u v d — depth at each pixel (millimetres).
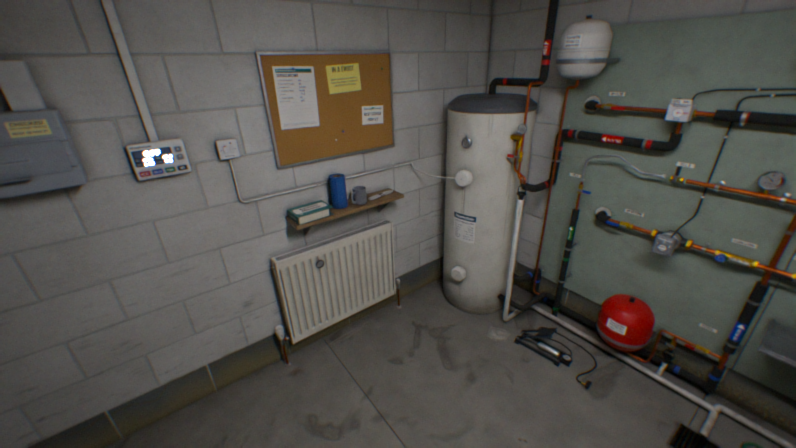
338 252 2108
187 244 1651
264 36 1565
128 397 1715
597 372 2071
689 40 1581
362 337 2384
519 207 2046
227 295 1857
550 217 2418
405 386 2015
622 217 2032
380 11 1866
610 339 1985
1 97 1149
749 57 1446
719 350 1828
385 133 2130
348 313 2318
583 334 2279
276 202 1856
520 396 1937
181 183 1553
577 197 2102
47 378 1483
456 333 2396
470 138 2031
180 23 1370
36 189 1198
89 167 1342
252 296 1950
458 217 2295
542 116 2277
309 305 2108
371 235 2218
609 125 1949
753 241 1598
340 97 1872
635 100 1815
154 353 1722
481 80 2512
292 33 1632
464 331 2412
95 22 1226
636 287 2081
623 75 1827
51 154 1190
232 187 1693
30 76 1153
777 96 1414
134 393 1726
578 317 2391
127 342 1629
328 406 1911
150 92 1382
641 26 1707
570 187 2238
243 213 1767
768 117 1392
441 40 2176
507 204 2175
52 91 1216
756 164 1519
